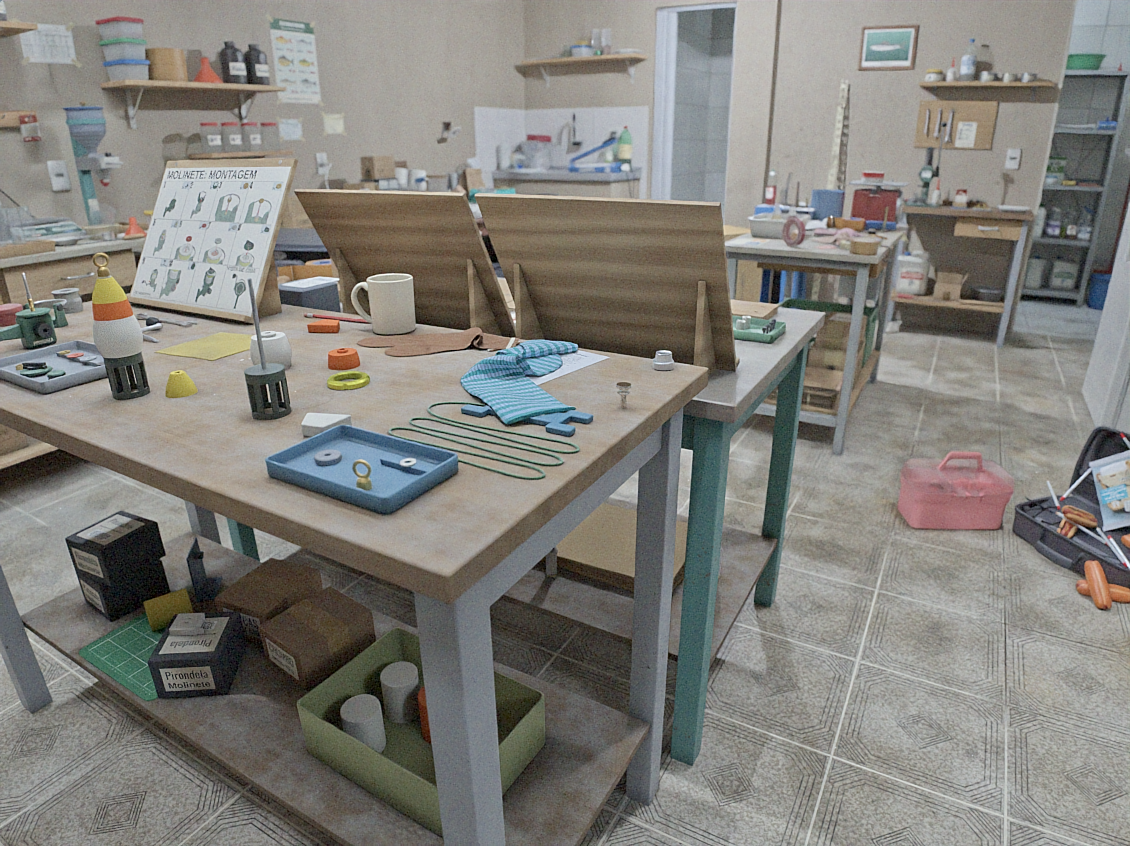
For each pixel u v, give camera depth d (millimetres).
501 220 1193
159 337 1229
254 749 1165
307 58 3774
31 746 1417
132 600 1505
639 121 5208
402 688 1192
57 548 2152
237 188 1382
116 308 885
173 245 1451
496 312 1389
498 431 816
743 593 1581
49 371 1034
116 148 3002
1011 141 4202
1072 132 4990
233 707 1254
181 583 1615
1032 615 1826
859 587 1963
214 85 3122
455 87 4869
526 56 5481
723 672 1653
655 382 978
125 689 1289
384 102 4327
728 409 1069
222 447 776
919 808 1291
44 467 2709
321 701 1170
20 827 1235
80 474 2651
